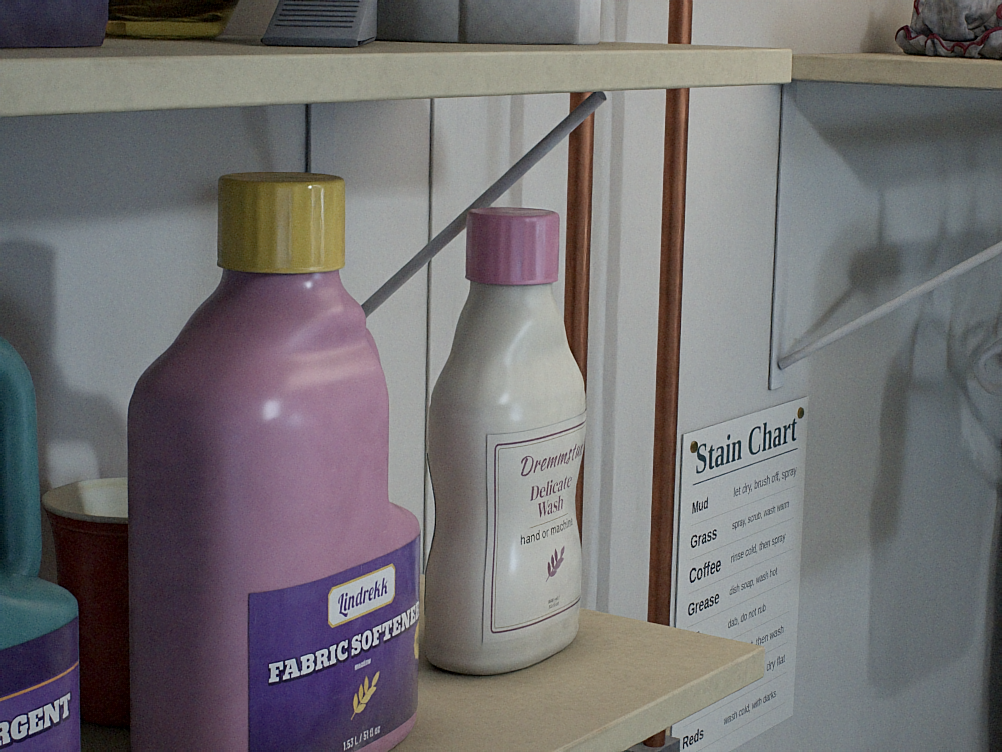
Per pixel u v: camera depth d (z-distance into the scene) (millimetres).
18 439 831
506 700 1084
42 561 1078
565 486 1148
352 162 1249
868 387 1889
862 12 1791
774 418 1736
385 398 962
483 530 1108
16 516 835
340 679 952
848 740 1944
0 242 1030
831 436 1837
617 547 1555
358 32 915
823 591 1860
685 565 1639
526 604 1123
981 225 2065
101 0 830
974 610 2170
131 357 1115
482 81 898
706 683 1132
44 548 1079
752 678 1177
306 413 912
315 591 929
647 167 1528
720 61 1066
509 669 1124
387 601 981
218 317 931
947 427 2052
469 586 1108
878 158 1850
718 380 1654
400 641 997
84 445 1094
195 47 862
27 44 800
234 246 936
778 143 1691
